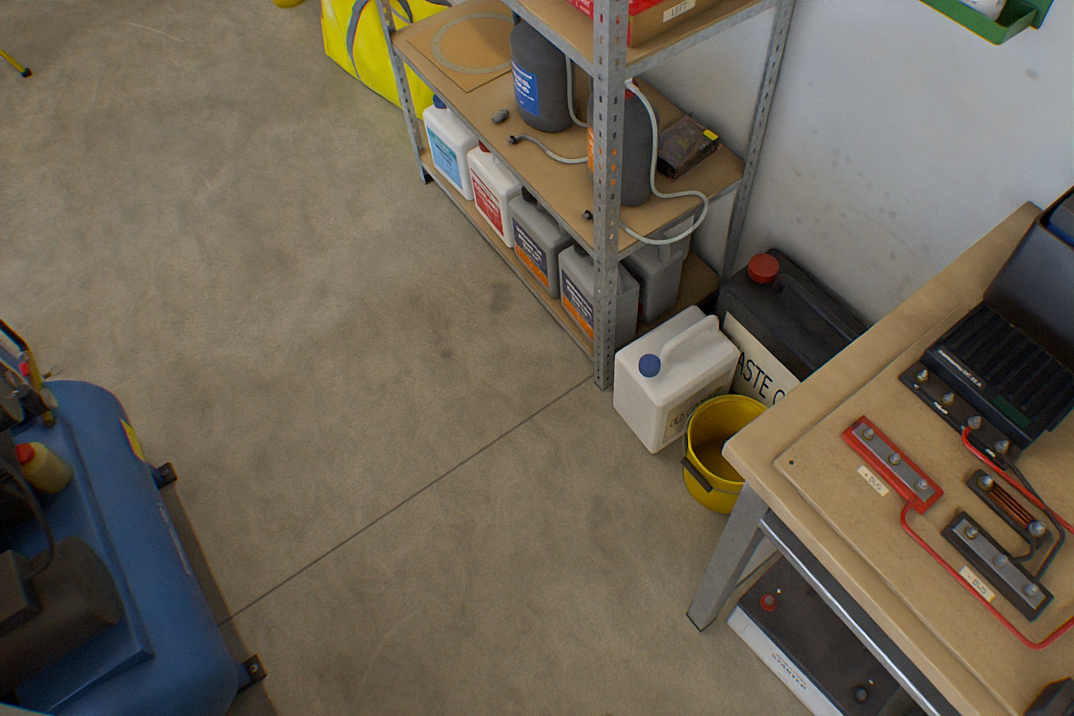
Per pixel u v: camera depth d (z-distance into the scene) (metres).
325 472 1.827
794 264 1.758
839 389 0.965
